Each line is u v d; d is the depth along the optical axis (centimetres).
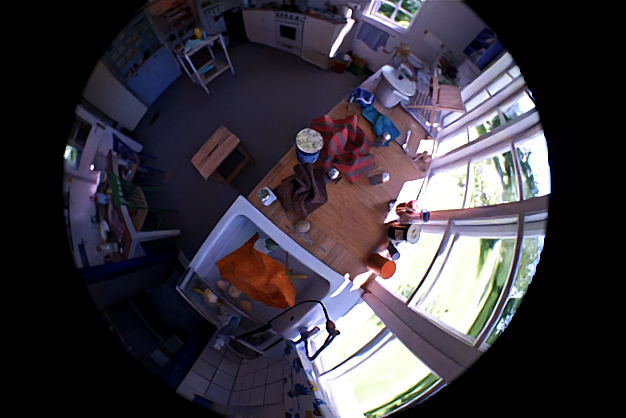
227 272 52.2
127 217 53.2
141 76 76.2
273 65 164.6
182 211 119.9
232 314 38.5
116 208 43.4
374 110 61.3
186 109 140.8
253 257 58.8
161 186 120.6
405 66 74.7
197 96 145.7
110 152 48.7
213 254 50.5
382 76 49.1
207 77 124.9
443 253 28.4
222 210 125.6
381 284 42.5
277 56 170.1
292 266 61.2
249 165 135.6
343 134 50.6
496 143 21.1
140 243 93.5
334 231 49.8
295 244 46.8
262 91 153.2
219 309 41.4
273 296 54.7
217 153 84.6
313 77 164.7
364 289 47.2
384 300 34.5
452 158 50.9
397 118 63.1
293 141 144.0
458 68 60.6
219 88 150.3
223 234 47.7
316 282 56.4
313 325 40.9
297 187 48.8
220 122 141.1
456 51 45.7
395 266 39.7
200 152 83.6
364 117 59.1
